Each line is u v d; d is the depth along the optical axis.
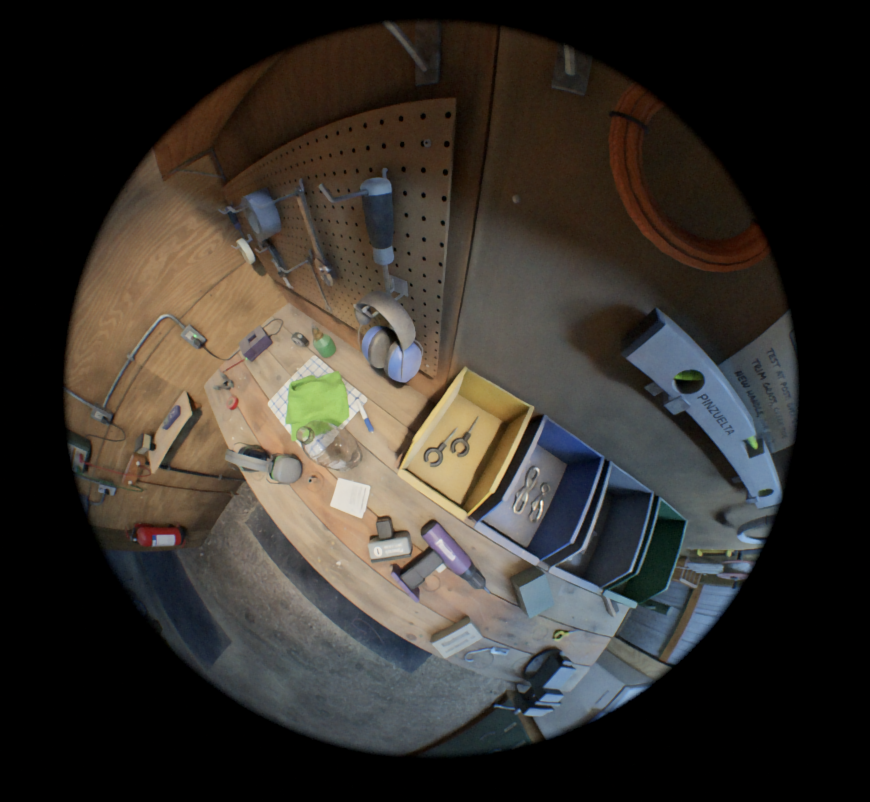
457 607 0.392
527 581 0.376
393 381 0.722
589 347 0.193
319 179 0.185
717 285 0.056
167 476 0.609
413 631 0.354
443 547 0.432
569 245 0.133
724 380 0.075
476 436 0.430
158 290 0.354
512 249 0.170
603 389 0.217
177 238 0.325
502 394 0.363
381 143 0.119
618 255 0.110
